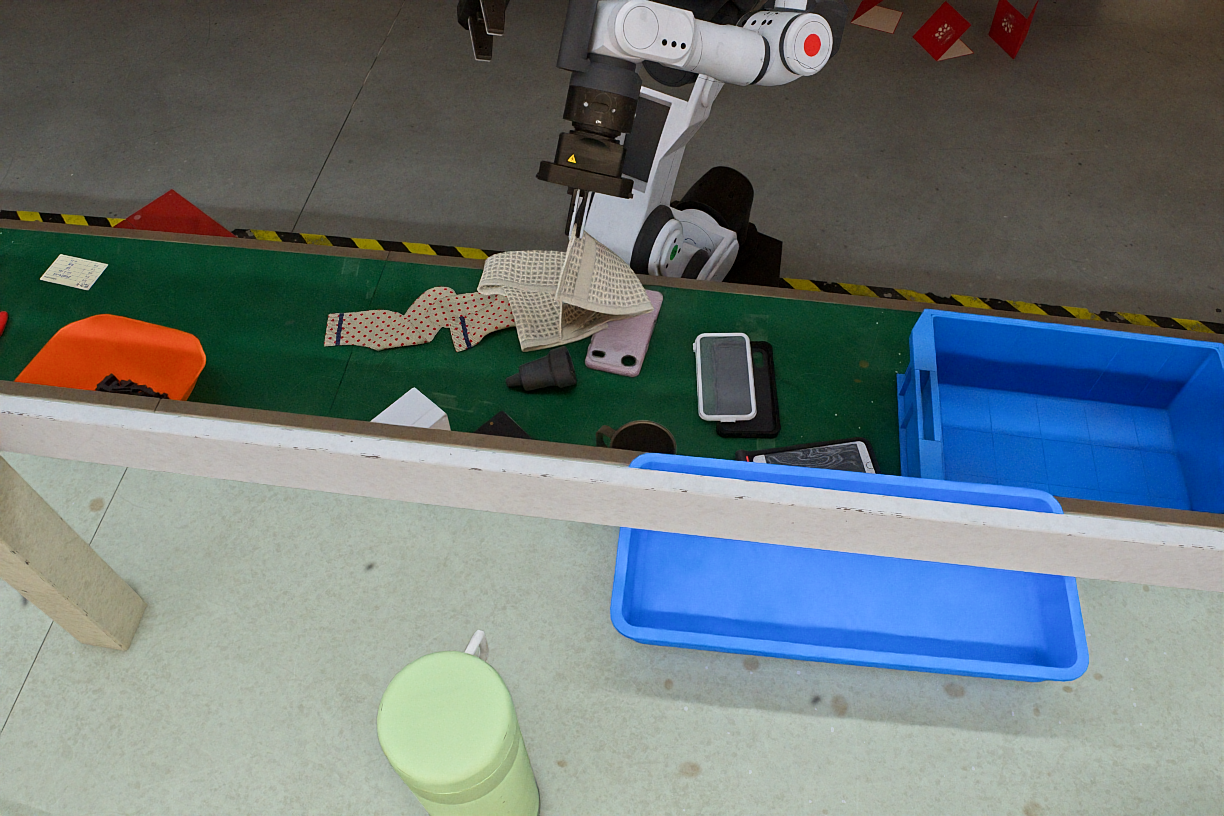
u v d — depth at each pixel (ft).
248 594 2.325
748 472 2.373
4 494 1.752
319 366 4.168
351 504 2.478
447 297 4.390
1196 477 3.666
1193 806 2.012
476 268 4.517
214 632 2.264
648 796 2.043
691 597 2.308
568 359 4.101
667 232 5.273
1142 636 2.252
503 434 3.852
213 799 2.032
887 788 2.049
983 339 3.783
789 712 2.152
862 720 2.139
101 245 4.631
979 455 3.840
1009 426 3.925
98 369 4.103
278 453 1.581
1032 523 1.471
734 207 6.759
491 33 3.710
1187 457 3.753
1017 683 2.187
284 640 2.254
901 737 2.115
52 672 2.199
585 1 3.506
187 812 2.015
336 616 2.291
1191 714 2.135
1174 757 2.077
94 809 2.014
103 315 4.072
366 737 2.117
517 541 2.414
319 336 4.271
